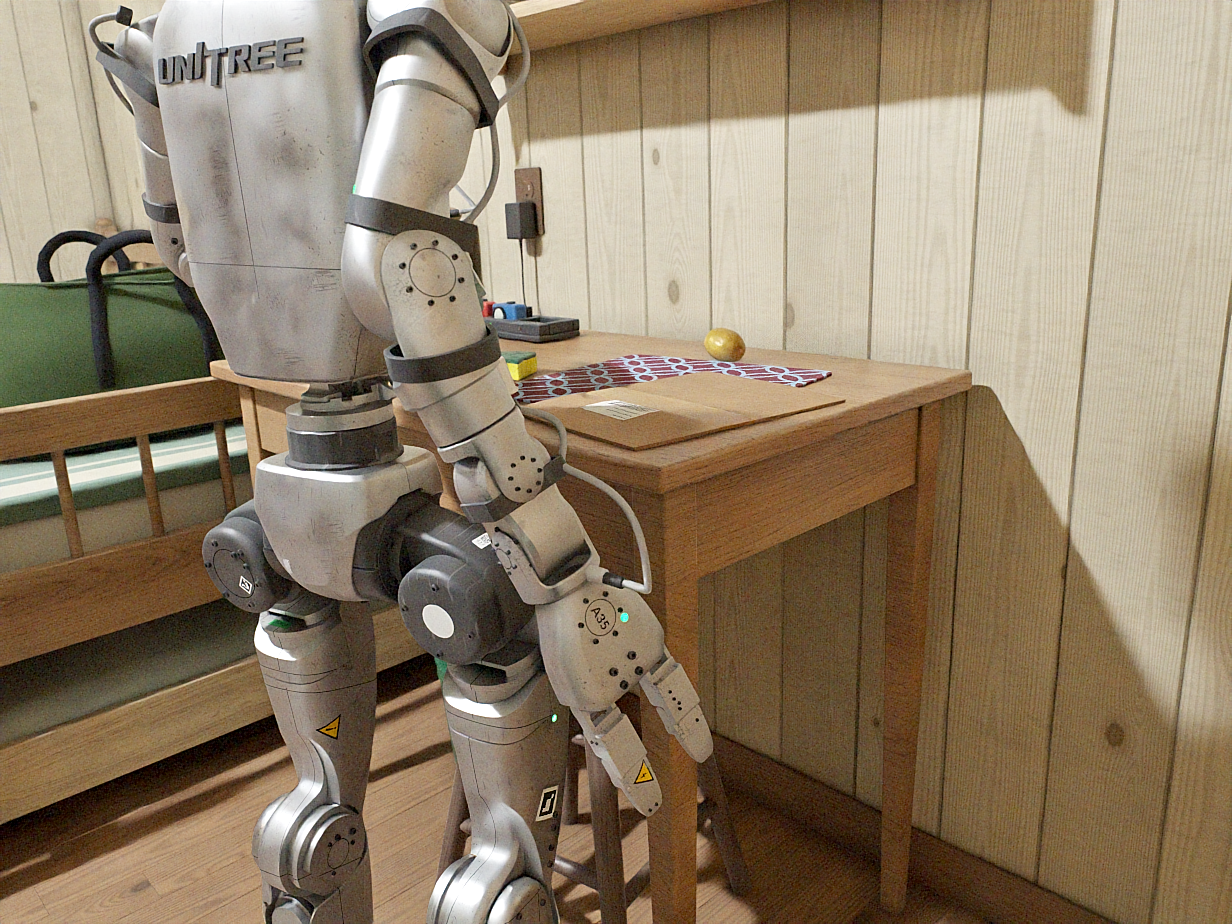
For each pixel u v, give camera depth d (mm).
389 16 602
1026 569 1168
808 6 1220
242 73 658
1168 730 1086
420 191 595
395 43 606
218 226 714
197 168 707
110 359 1614
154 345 1663
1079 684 1150
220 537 844
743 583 1509
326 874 933
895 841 1289
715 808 1312
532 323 1479
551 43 1528
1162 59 954
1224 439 984
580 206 1596
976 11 1073
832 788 1461
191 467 1582
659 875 950
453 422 604
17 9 2948
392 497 758
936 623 1274
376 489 745
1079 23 1001
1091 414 1074
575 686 643
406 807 1596
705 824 1524
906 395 1038
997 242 1110
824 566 1388
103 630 1472
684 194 1431
